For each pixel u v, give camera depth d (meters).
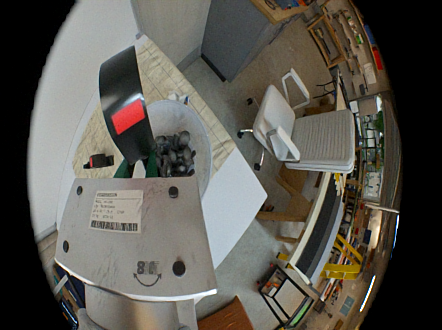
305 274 0.721
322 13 1.091
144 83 0.352
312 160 0.749
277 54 1.495
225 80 1.284
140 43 0.332
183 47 0.835
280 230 1.559
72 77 0.128
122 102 0.052
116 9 0.135
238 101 1.336
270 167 1.464
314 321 2.143
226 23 0.663
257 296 1.539
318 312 2.226
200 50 1.107
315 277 0.681
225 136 0.427
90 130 0.293
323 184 0.722
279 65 1.501
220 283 1.356
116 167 0.338
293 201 1.000
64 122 0.169
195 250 0.052
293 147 0.727
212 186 0.426
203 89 1.237
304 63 1.706
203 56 1.168
